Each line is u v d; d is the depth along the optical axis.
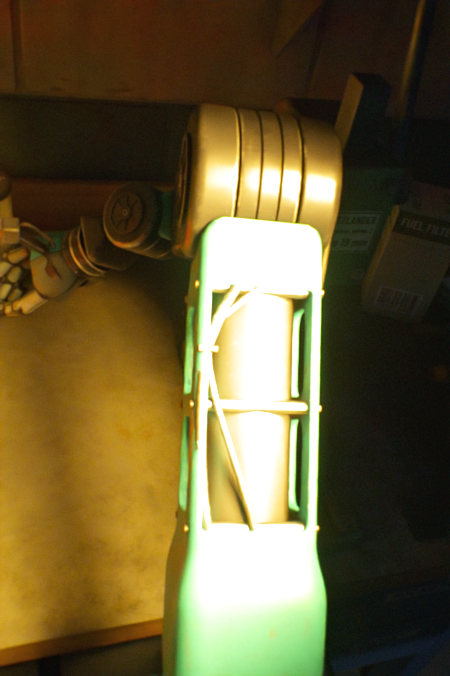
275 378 0.393
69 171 1.048
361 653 0.959
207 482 0.390
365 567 0.733
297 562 0.368
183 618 0.351
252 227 0.388
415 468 0.853
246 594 0.355
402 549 0.759
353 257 0.599
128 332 0.944
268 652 0.355
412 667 1.162
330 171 0.391
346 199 0.550
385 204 0.565
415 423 0.912
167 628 0.382
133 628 0.652
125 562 0.686
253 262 0.385
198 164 0.377
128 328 0.950
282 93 1.052
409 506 0.806
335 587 0.719
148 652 0.738
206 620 0.348
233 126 0.386
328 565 0.726
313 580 0.367
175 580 0.369
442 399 0.959
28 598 0.641
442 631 0.991
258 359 0.389
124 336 0.936
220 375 0.393
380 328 1.056
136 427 0.820
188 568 0.360
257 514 0.378
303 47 1.007
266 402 0.386
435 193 1.007
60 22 0.892
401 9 1.007
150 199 0.647
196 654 0.348
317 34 1.002
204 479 0.368
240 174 0.382
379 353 1.009
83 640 0.641
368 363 0.988
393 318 1.082
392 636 0.940
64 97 0.966
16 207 1.043
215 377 0.396
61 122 0.989
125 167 1.070
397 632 0.934
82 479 0.750
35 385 0.840
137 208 0.652
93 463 0.769
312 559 0.373
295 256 0.391
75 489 0.739
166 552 0.703
